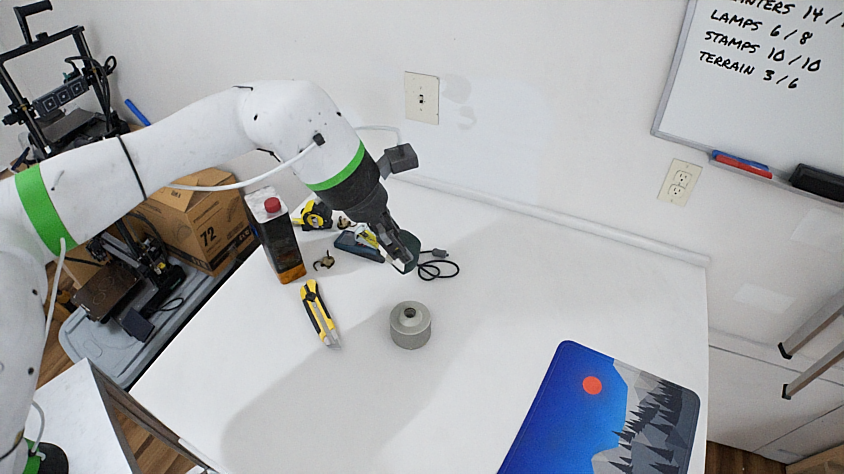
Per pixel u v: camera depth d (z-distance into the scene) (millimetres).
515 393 703
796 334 863
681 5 606
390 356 765
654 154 816
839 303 735
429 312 771
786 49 550
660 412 650
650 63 703
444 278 906
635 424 639
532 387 710
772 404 1077
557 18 731
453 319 826
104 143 449
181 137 503
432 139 1053
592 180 929
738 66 612
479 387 715
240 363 746
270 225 779
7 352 264
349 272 921
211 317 824
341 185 560
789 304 857
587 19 706
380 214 636
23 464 492
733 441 1290
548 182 987
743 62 603
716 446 1347
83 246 1445
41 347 306
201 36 1153
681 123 737
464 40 845
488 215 1057
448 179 1117
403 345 768
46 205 382
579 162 915
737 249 849
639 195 895
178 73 1318
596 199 956
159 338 1343
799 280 806
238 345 776
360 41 952
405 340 753
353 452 627
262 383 717
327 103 506
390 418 673
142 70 1402
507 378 726
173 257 1642
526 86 853
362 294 875
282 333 800
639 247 962
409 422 668
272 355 762
